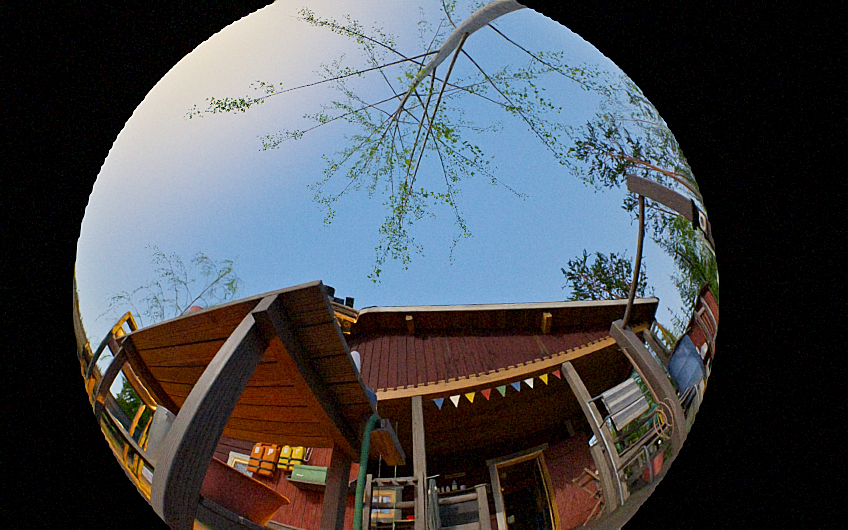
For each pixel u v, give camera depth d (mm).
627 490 893
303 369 582
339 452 783
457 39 1658
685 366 1092
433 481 1812
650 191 546
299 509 1644
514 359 3091
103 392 347
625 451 1385
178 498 133
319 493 1834
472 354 3378
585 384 3272
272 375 680
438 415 3458
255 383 707
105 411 295
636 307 2671
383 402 3074
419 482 1821
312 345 614
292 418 793
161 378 792
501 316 3612
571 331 3179
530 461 4251
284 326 539
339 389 694
